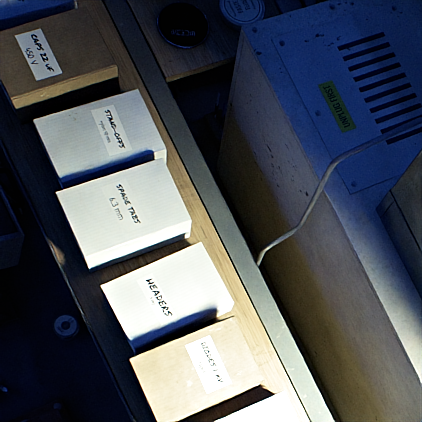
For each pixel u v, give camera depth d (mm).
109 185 1274
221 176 1887
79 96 1354
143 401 1304
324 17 1378
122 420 1724
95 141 1299
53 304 1737
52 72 1288
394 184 1345
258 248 1863
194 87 1926
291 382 1383
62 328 1696
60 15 1314
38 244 1755
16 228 1487
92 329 1306
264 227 1737
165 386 1231
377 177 1337
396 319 1293
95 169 1290
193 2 1482
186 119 1916
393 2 1421
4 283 1718
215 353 1262
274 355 1380
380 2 1416
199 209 1400
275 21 1350
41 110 1336
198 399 1241
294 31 1353
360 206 1319
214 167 1909
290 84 1332
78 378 1718
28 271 1737
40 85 1278
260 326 1385
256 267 1407
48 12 1352
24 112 1315
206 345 1261
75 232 1243
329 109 1340
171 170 1401
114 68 1326
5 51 1275
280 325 1396
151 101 1418
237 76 1461
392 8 1416
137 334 1265
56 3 1346
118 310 1266
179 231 1328
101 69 1313
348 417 1782
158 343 1319
